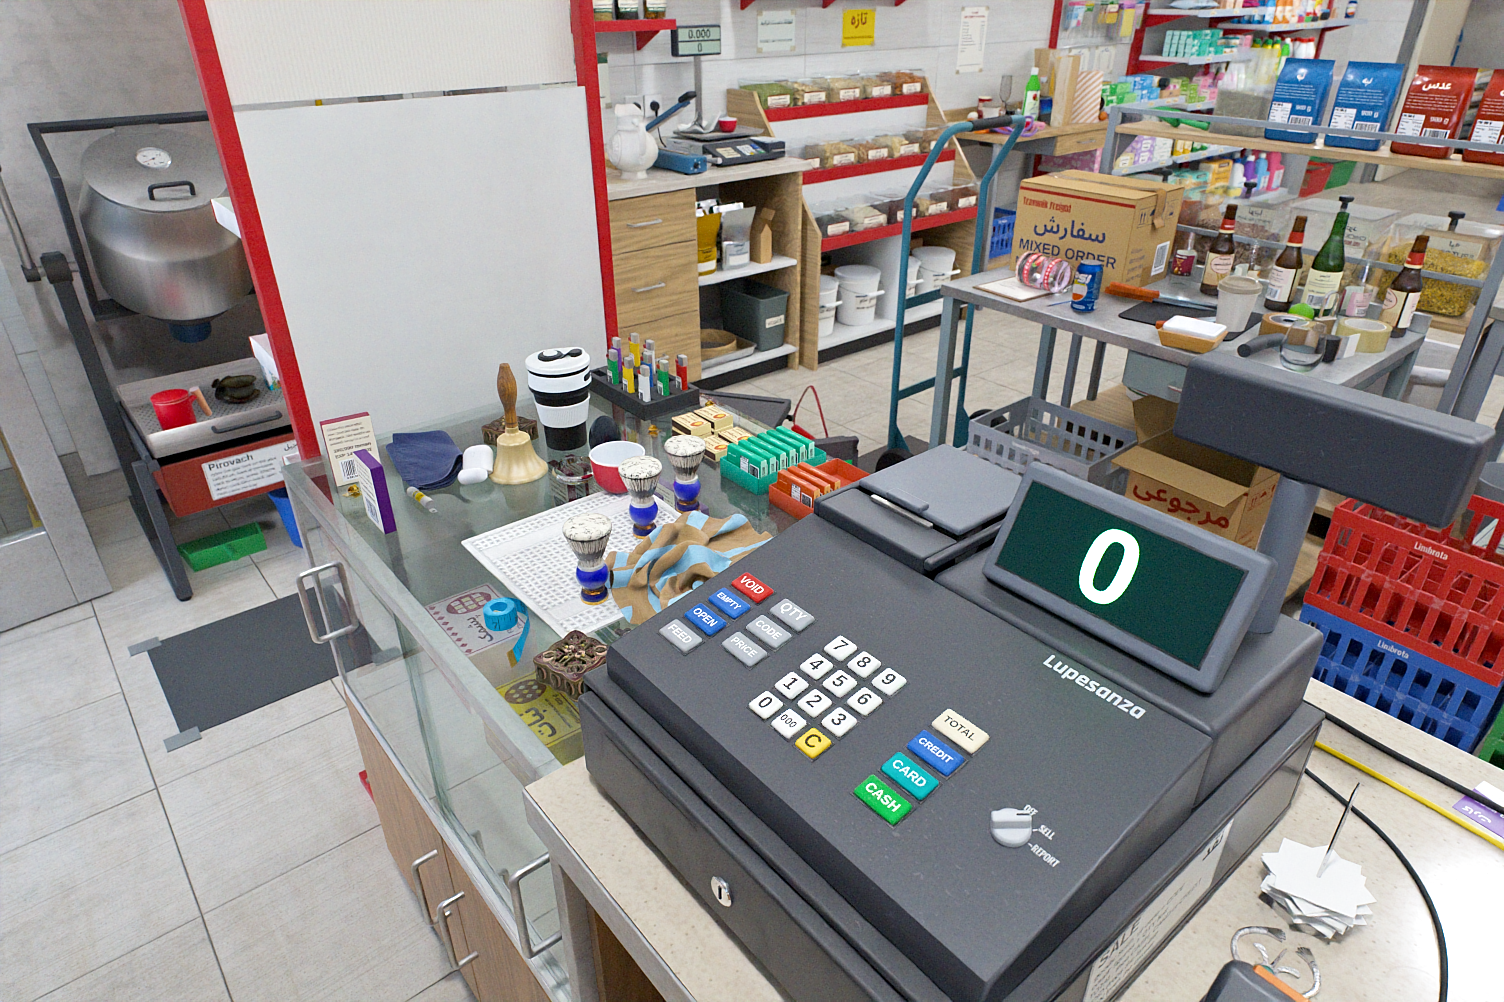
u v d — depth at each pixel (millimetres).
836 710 652
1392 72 2178
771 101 3898
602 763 753
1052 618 701
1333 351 1990
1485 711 1924
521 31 1368
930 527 794
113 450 3000
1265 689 636
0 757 2068
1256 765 671
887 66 4498
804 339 4083
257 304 3109
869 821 582
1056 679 651
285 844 1859
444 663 959
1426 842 745
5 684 2283
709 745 656
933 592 740
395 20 1257
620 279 3334
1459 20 7848
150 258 2323
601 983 954
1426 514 569
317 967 1627
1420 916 686
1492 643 1937
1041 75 5023
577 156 1468
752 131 3701
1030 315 2348
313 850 1846
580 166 1478
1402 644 2005
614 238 3255
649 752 697
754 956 659
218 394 2715
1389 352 2064
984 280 2563
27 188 2620
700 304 4299
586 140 1468
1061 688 644
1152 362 2146
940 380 2667
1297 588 2301
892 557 783
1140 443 2408
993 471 871
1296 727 705
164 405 2428
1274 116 2379
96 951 1656
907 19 4466
